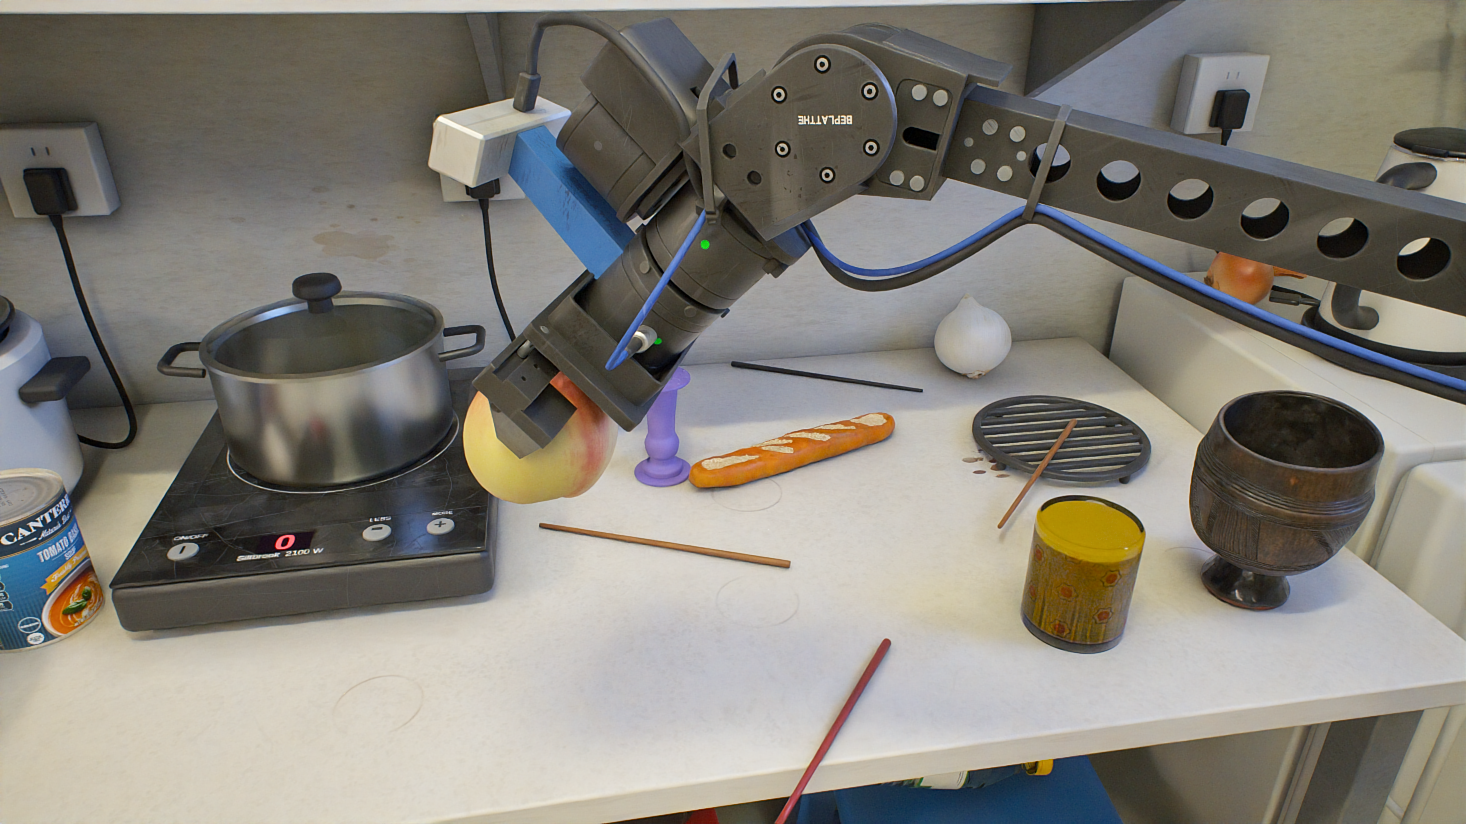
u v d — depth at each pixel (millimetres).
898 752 686
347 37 1018
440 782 662
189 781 664
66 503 781
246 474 899
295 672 755
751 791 676
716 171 418
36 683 747
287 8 645
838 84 385
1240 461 753
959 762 700
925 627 802
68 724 710
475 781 663
